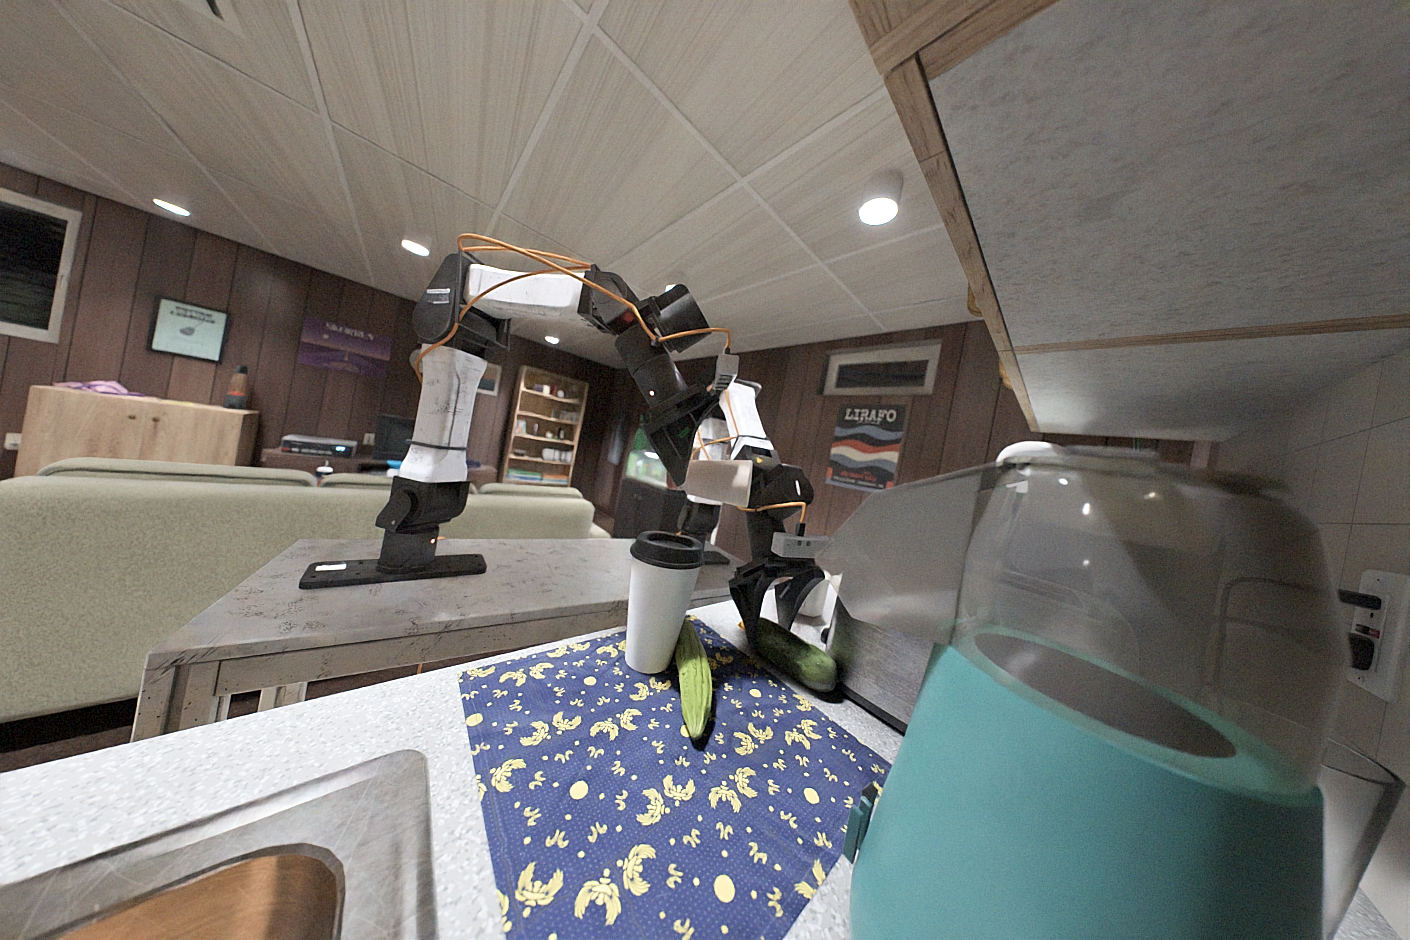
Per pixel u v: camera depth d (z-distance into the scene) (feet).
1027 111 0.661
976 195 0.862
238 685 1.065
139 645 3.232
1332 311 1.030
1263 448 1.903
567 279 1.445
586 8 2.804
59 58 4.313
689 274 6.755
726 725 1.108
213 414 8.759
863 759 1.074
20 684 2.885
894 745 1.159
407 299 11.922
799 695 1.322
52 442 7.437
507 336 1.775
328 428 11.071
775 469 1.639
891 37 0.590
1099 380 1.826
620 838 0.742
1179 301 1.109
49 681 2.965
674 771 0.918
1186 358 1.446
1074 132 0.682
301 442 9.719
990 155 0.757
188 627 1.072
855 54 2.779
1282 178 0.696
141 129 5.417
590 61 3.202
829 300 6.759
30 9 3.721
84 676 3.068
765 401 9.970
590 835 0.737
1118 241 0.921
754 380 10.405
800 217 4.683
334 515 3.987
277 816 0.669
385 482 4.573
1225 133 0.638
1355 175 0.667
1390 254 0.815
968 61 0.603
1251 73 0.552
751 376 10.520
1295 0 0.472
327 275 10.643
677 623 1.303
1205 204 0.778
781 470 1.591
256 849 0.618
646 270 6.912
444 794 0.766
